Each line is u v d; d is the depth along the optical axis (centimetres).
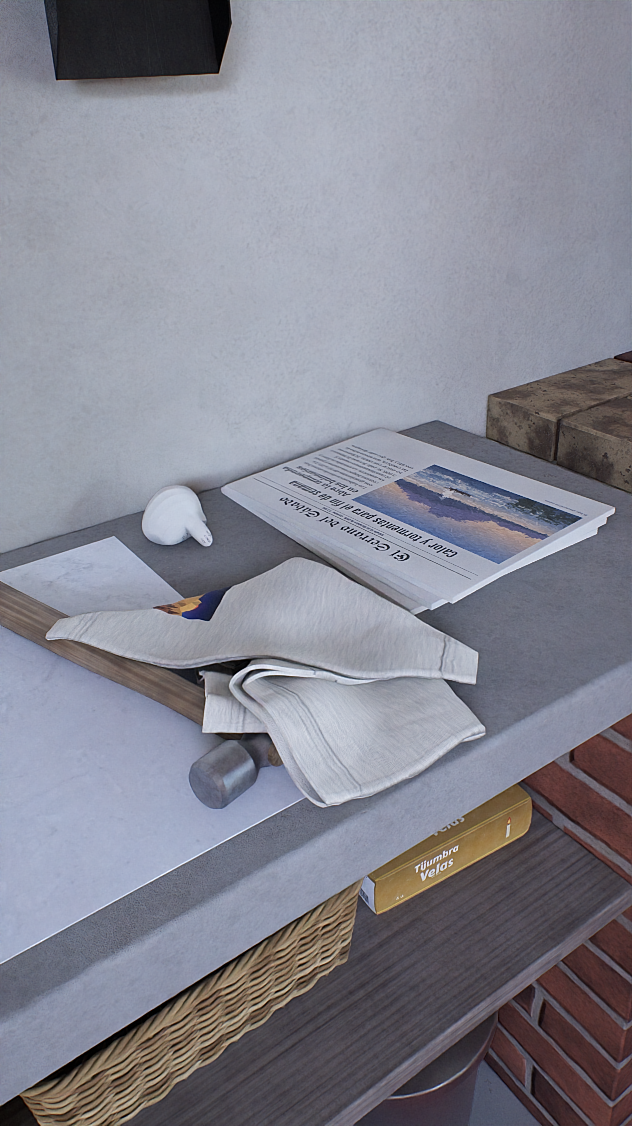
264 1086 67.5
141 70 65.6
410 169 87.3
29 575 73.2
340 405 93.5
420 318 95.4
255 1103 66.5
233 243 79.3
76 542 78.2
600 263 108.8
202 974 45.0
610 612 64.6
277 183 79.6
